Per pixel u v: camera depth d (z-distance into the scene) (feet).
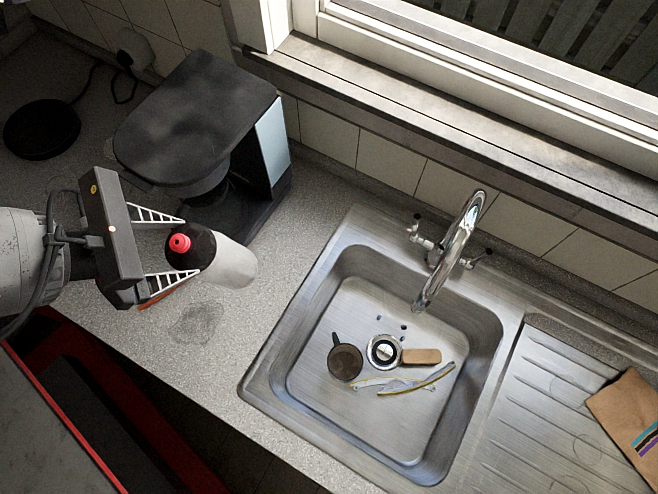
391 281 3.326
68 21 3.608
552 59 2.514
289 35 2.609
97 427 4.358
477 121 2.342
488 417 2.624
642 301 2.710
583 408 2.645
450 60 2.260
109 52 3.669
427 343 3.345
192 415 5.377
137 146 2.131
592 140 2.178
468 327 3.255
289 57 2.537
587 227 2.442
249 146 2.489
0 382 2.933
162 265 3.014
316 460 2.515
